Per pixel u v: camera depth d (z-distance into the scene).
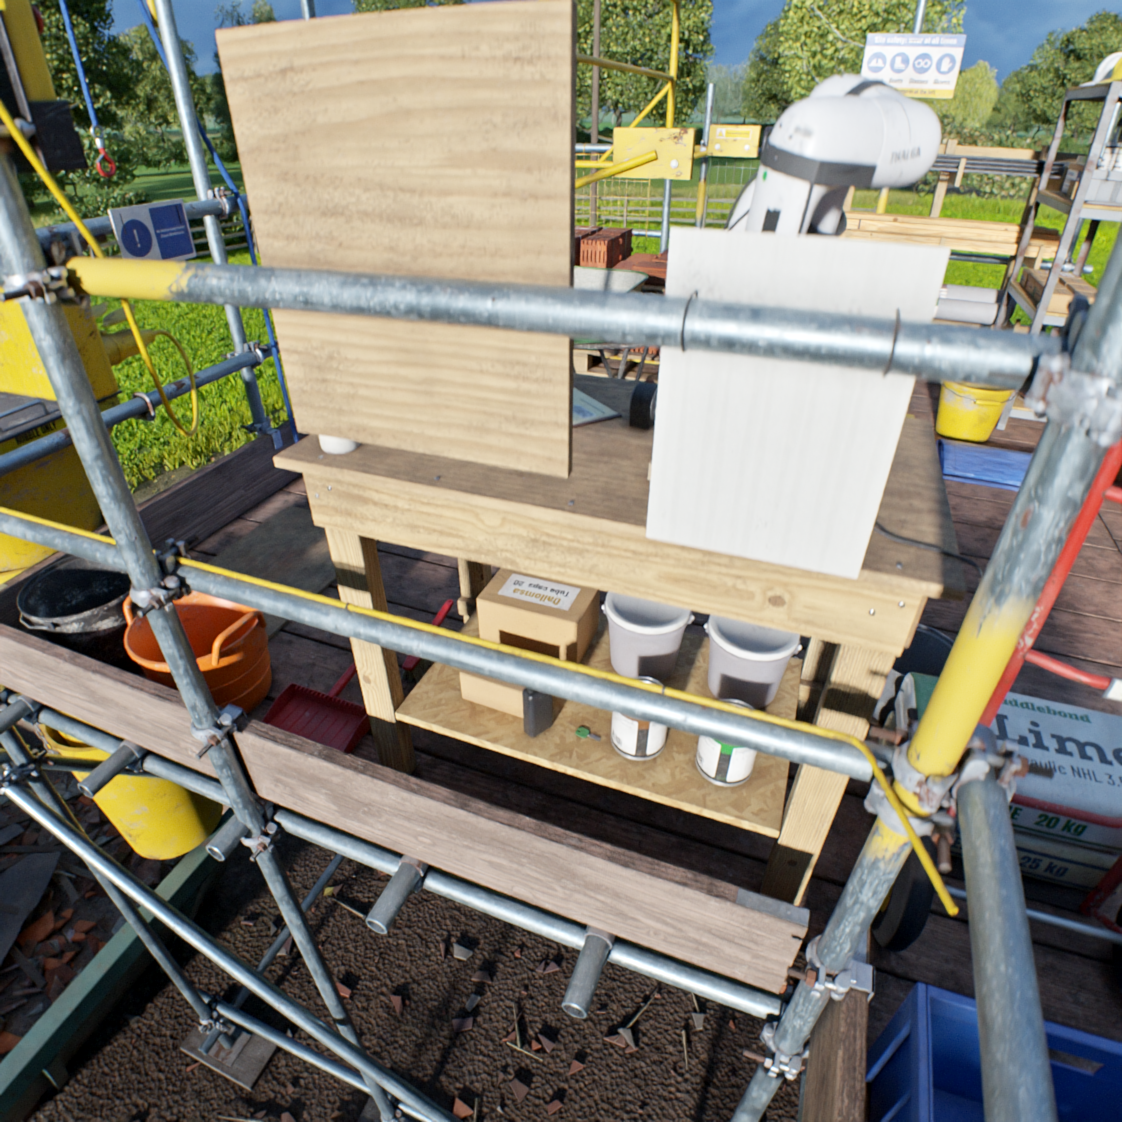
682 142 2.275
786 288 0.604
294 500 2.592
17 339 1.046
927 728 0.683
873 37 3.494
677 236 0.615
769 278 0.605
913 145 0.609
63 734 2.373
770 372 0.649
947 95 3.508
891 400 0.621
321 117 0.676
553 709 1.389
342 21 0.619
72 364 0.899
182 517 2.248
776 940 1.040
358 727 1.581
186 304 16.068
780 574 0.856
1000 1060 0.477
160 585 1.116
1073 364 0.478
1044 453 0.511
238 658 1.565
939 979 1.133
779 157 0.608
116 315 1.128
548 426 0.772
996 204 35.263
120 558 1.184
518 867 1.208
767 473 0.704
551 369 0.733
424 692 1.431
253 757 1.373
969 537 2.349
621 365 2.971
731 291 0.623
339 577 1.217
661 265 3.528
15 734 1.871
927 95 3.541
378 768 1.258
